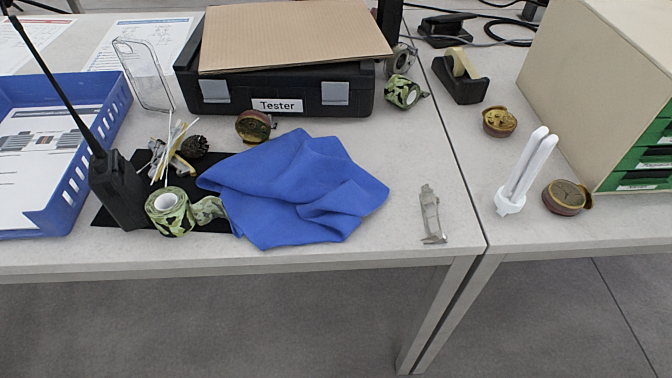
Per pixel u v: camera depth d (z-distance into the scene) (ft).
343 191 1.760
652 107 1.539
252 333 3.809
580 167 2.002
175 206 1.620
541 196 1.900
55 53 2.809
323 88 2.102
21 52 2.808
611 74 1.757
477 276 1.992
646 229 1.804
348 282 4.221
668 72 1.457
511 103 2.488
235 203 1.820
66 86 2.310
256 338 3.776
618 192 1.944
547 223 1.817
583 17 1.930
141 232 1.728
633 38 1.636
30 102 2.357
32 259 1.617
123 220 1.650
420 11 3.441
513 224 1.809
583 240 1.754
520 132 2.285
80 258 1.627
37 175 1.920
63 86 2.308
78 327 3.796
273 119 2.314
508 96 2.543
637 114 1.617
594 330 3.897
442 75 2.590
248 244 1.699
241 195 1.865
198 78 2.097
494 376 3.578
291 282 4.204
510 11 3.498
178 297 4.049
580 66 1.971
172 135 2.037
